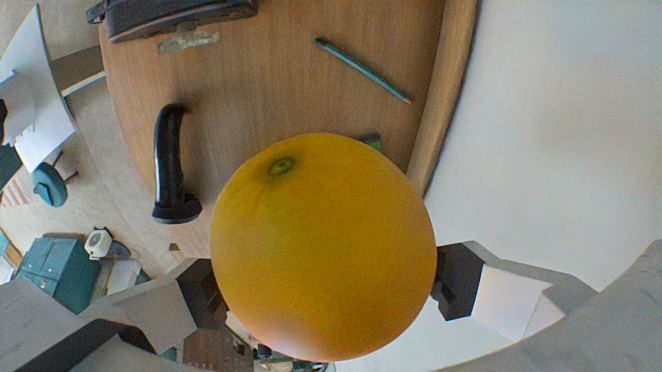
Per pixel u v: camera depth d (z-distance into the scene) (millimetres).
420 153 300
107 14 61
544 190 141
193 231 336
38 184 623
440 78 233
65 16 360
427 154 284
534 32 113
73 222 1198
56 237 1215
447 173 279
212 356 2301
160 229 1499
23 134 175
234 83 214
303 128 267
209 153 259
